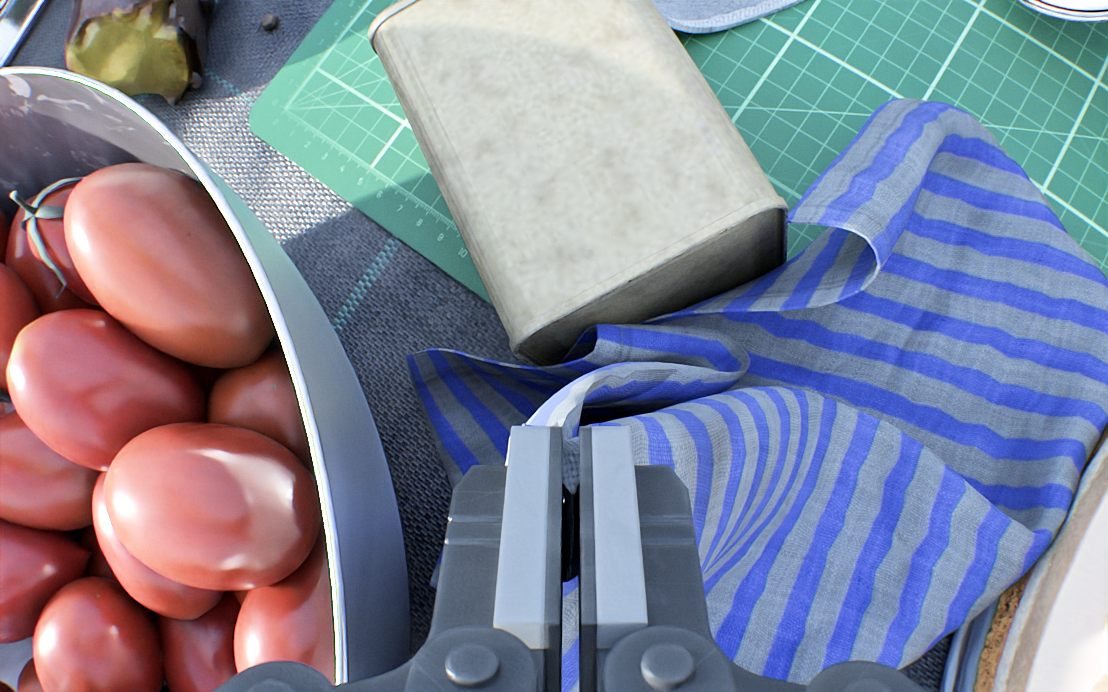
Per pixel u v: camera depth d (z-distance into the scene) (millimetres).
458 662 78
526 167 219
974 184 263
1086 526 188
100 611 233
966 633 236
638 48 219
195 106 346
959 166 262
